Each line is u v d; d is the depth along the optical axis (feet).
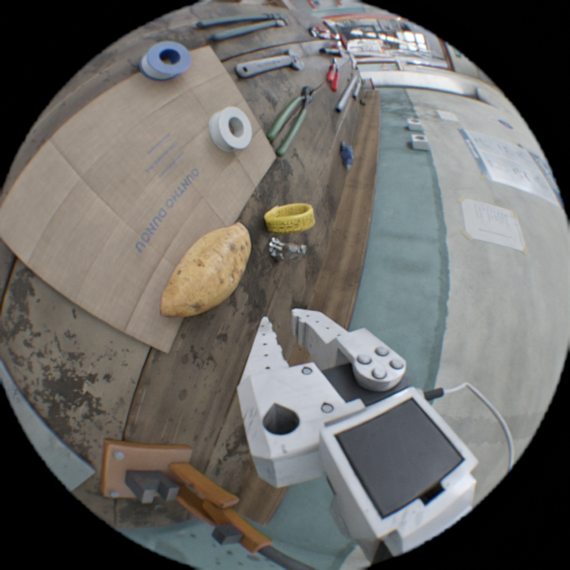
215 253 0.596
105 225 0.424
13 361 0.187
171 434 0.653
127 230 0.482
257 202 0.949
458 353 1.050
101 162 0.365
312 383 0.267
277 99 0.934
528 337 0.775
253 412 0.234
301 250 1.013
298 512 0.905
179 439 0.684
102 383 0.444
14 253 0.205
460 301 1.184
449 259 1.344
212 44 0.482
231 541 0.301
